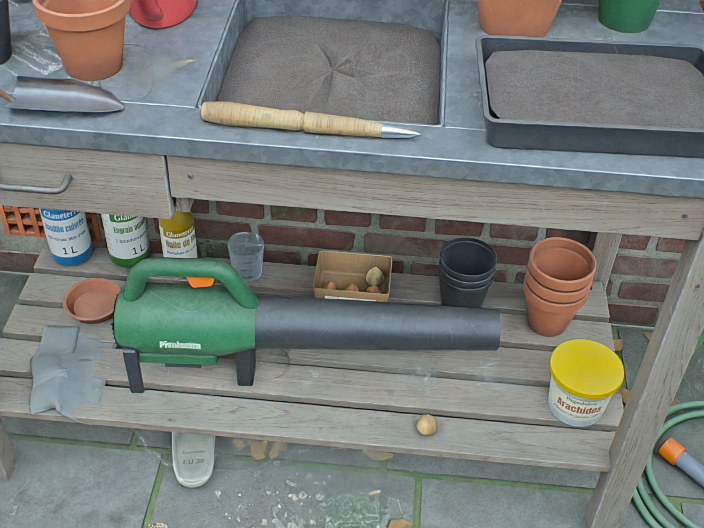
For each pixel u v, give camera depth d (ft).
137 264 5.118
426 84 4.578
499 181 3.944
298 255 6.876
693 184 3.865
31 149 4.087
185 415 5.504
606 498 5.466
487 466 6.129
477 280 5.854
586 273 5.787
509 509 5.903
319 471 6.061
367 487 5.985
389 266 6.314
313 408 5.570
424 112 4.406
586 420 5.483
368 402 5.616
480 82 4.022
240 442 6.194
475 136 4.013
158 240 6.909
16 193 4.270
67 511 5.795
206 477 5.927
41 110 4.053
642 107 3.997
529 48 4.321
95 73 4.198
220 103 3.964
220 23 4.632
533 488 6.035
